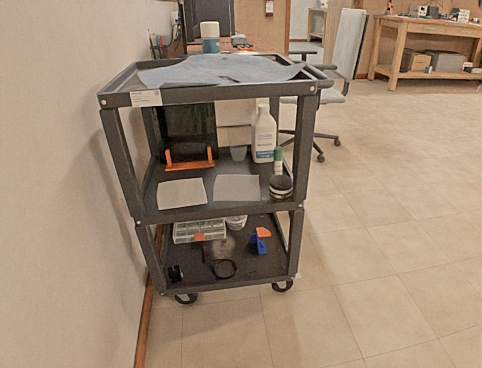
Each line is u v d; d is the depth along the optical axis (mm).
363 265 1223
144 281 1048
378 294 1095
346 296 1094
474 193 1649
